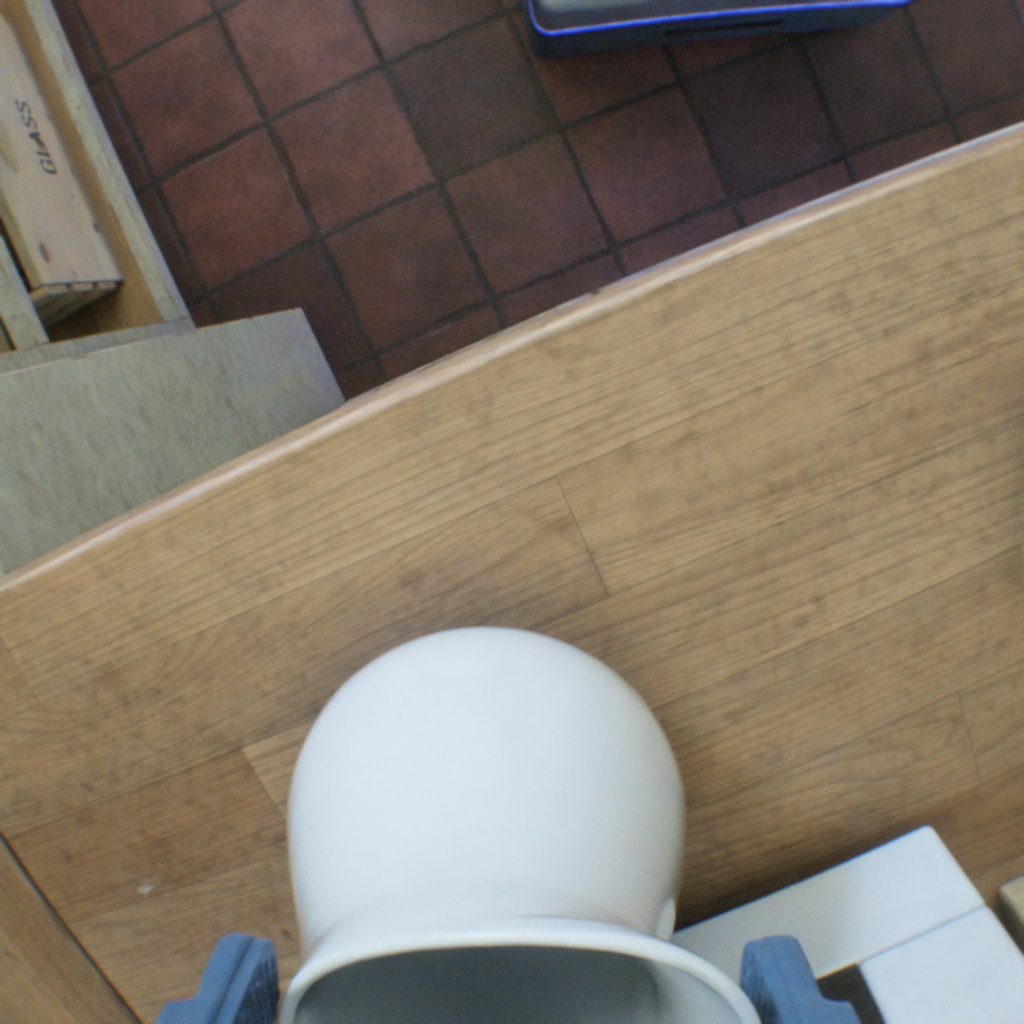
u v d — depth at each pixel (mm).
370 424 283
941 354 280
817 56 1081
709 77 1089
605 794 221
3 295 650
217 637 300
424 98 1090
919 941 261
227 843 321
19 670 302
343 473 287
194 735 309
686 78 1089
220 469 305
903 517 294
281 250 1134
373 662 270
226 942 179
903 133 1108
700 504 292
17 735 308
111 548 291
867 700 311
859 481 291
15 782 314
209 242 1129
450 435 284
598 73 1086
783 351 280
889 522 295
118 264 975
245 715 307
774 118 1103
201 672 303
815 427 286
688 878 328
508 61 1080
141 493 476
